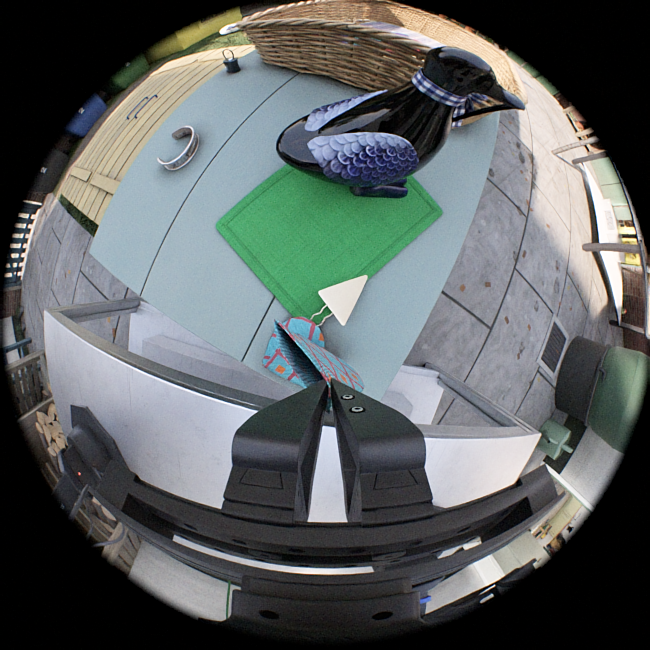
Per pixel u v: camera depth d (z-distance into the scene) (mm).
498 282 921
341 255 264
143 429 286
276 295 265
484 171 262
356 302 272
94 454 232
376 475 64
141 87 463
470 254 901
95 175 539
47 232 702
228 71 216
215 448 294
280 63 208
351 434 77
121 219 243
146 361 318
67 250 771
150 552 582
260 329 270
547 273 934
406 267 271
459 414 971
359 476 64
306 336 263
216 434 292
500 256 910
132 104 495
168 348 632
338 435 110
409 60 129
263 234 257
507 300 931
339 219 260
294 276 264
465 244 896
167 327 720
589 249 851
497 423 454
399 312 276
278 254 260
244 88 231
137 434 287
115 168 565
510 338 951
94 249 243
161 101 534
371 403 97
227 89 228
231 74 222
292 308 267
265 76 229
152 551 612
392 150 159
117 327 852
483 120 251
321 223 259
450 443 312
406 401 711
